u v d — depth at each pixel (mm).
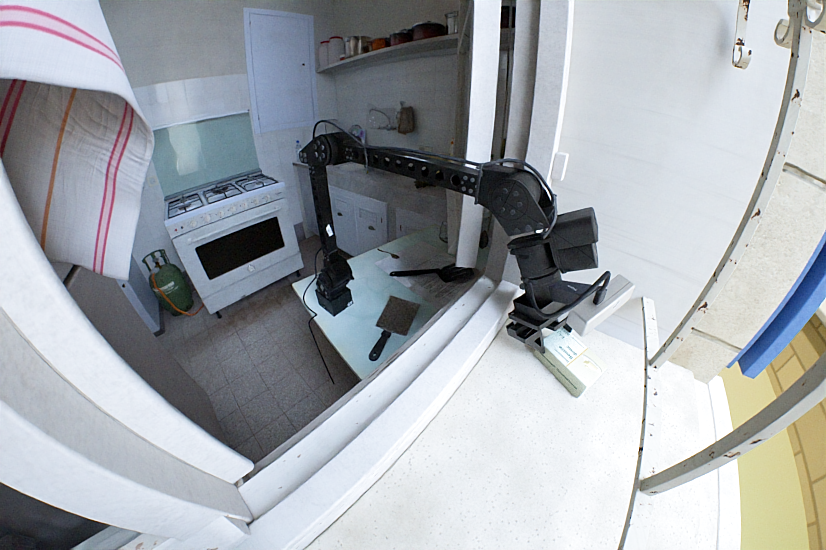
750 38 98
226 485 137
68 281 318
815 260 129
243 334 1521
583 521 145
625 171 276
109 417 67
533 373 323
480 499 185
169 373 693
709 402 224
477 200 333
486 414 274
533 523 155
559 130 303
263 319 1670
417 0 1429
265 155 2090
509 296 405
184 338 1394
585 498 166
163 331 1387
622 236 310
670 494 135
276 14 1563
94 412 58
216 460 134
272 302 1841
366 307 825
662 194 251
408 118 1880
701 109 177
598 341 362
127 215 111
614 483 170
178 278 1531
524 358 348
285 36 1730
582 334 214
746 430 53
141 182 104
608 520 138
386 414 234
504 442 239
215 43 1333
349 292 806
